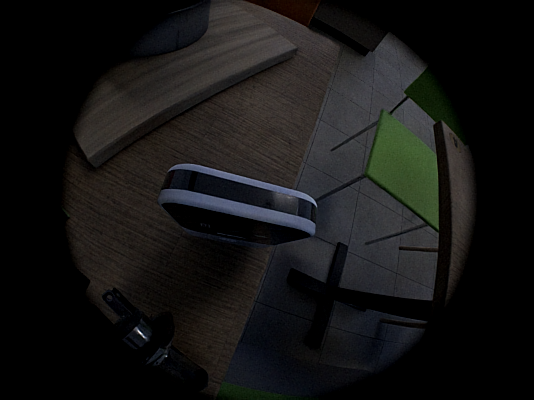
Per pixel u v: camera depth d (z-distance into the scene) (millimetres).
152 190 142
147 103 146
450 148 306
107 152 130
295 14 512
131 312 86
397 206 1230
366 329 899
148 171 145
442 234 247
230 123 181
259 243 115
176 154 156
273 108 203
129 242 126
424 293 1078
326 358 801
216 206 54
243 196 57
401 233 813
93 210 124
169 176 57
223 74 179
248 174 169
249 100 197
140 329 84
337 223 1048
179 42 168
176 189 53
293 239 81
